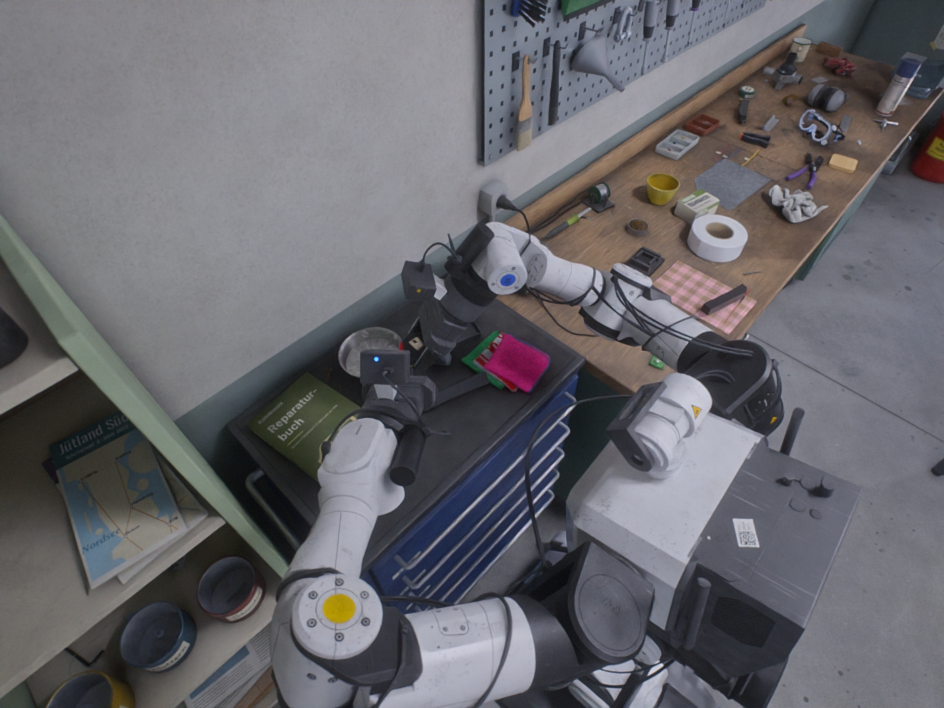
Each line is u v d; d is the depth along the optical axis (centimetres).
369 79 96.6
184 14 70.1
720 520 61.5
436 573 127.2
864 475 206.9
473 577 158.0
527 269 95.1
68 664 90.1
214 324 100.5
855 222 310.4
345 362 122.0
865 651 167.5
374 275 126.5
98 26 64.1
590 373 132.1
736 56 217.2
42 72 62.5
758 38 224.4
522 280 85.8
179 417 106.1
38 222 70.6
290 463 107.2
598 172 176.8
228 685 117.9
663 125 194.6
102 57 66.1
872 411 225.9
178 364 99.3
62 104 65.7
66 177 70.2
